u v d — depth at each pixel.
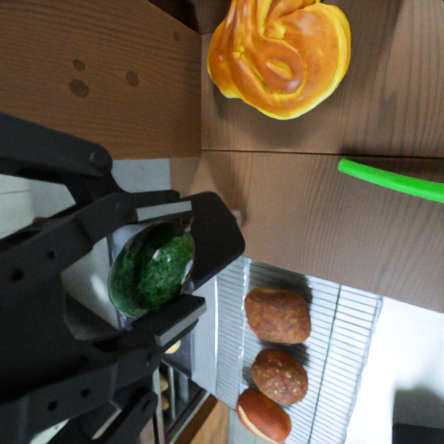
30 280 0.061
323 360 0.381
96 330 0.884
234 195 0.326
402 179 0.201
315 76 0.201
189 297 0.139
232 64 0.236
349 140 0.235
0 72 0.149
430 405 0.324
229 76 0.245
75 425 0.090
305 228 0.282
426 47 0.189
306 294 0.369
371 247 0.248
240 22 0.221
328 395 0.412
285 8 0.200
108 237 0.667
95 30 0.192
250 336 0.479
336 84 0.212
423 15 0.184
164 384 1.107
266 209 0.305
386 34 0.200
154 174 0.517
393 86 0.207
